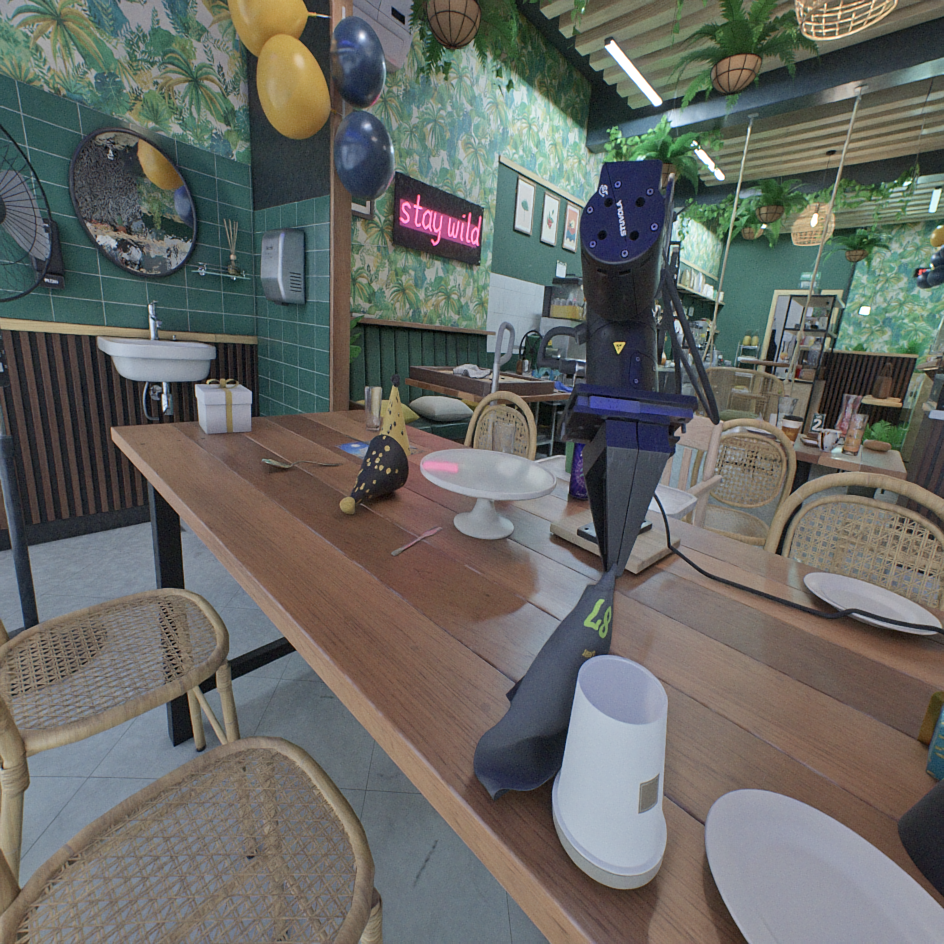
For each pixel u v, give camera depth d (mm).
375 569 734
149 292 2539
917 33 3550
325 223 2298
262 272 2509
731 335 9909
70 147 2222
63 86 2193
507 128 4377
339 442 1433
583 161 5413
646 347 378
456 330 4151
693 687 551
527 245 4942
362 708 491
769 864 362
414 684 510
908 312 8083
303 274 2475
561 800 364
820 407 6896
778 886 348
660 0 3469
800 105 4152
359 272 3503
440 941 1033
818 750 484
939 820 382
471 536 887
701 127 4659
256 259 2890
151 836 678
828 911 338
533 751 431
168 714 1411
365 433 1578
